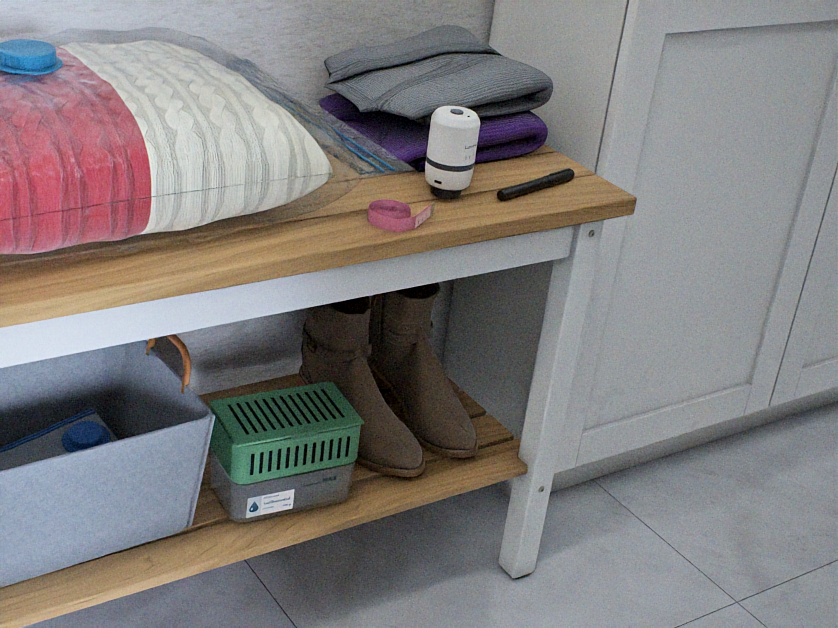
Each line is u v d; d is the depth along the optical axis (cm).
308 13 172.4
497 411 204.2
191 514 157.1
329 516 164.0
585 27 171.8
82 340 129.5
